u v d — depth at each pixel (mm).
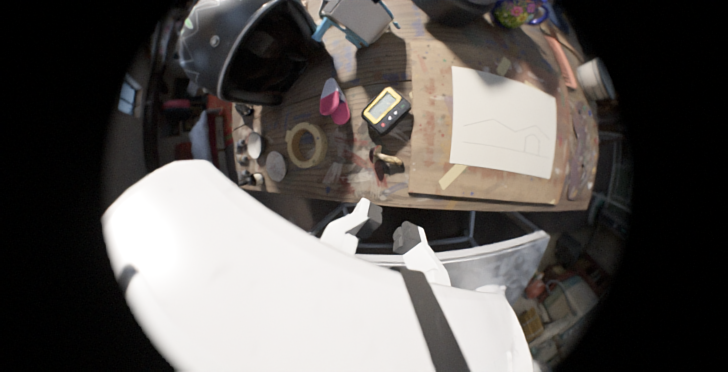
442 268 60
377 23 133
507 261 238
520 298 738
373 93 218
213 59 62
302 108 265
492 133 168
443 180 217
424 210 997
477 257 266
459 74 157
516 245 231
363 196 279
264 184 372
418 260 70
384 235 1159
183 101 1052
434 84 177
